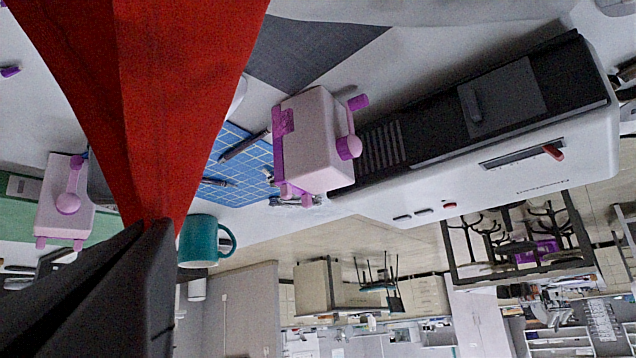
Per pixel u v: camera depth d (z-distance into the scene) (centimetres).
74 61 11.9
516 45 37.2
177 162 9.7
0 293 124.8
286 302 662.4
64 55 11.9
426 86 42.2
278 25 31.8
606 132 34.9
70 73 11.6
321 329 727.5
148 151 9.0
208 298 568.1
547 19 34.3
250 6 11.7
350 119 40.1
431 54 37.3
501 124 35.3
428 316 743.5
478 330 707.7
